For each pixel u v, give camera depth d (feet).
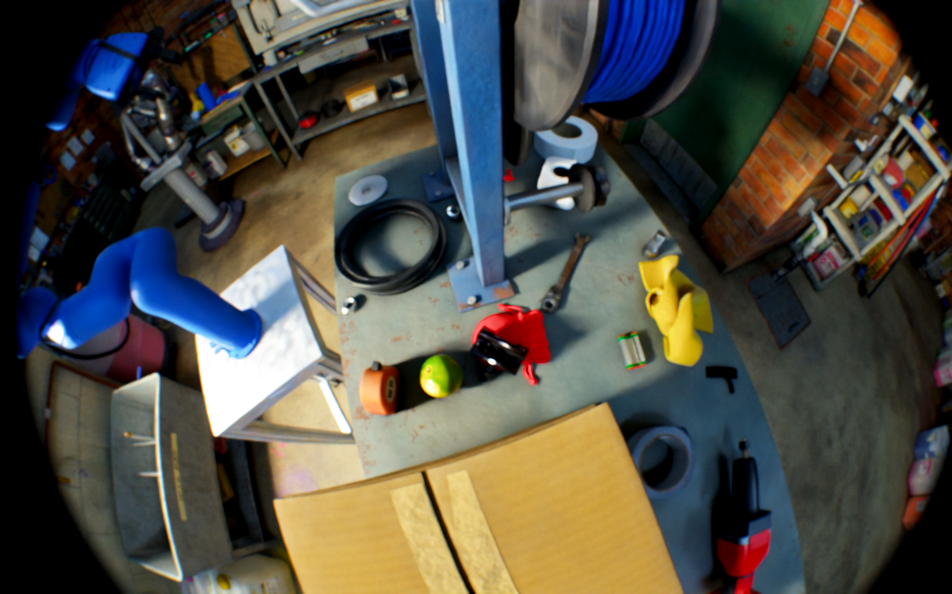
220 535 1.989
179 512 1.582
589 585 0.388
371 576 0.399
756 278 4.844
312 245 5.483
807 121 2.153
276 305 1.851
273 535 2.998
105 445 1.508
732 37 2.816
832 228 4.296
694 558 0.964
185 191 4.455
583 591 0.382
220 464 3.069
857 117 1.391
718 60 3.364
